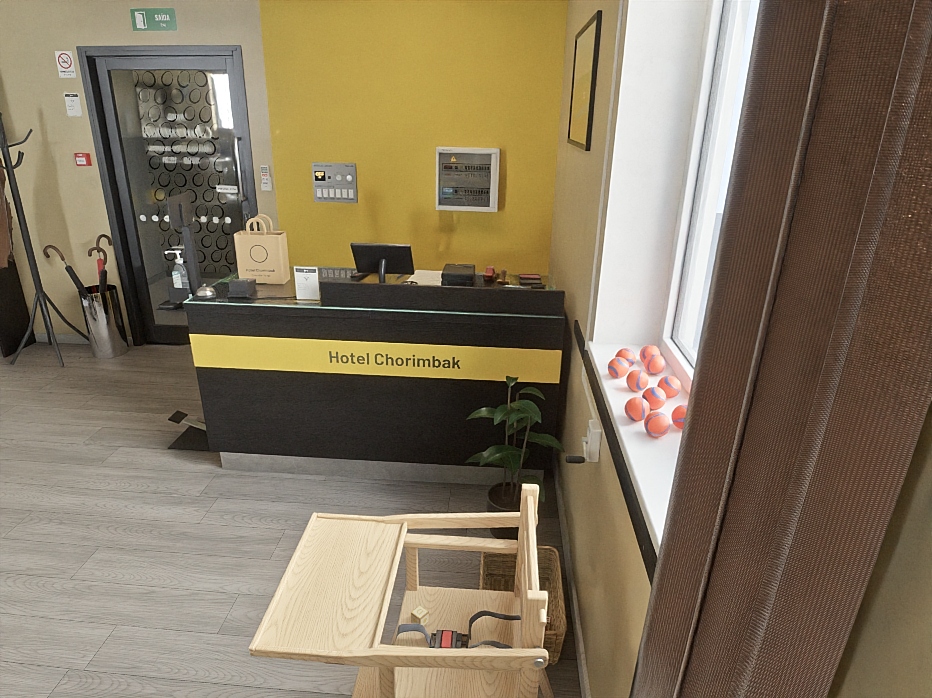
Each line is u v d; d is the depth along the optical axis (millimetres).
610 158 1855
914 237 317
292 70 3649
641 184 1836
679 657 677
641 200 1854
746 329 528
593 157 2212
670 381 1627
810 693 429
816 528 399
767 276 503
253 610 2123
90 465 2948
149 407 3542
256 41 3596
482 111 3679
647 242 1904
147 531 2502
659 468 1324
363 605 1234
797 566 414
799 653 431
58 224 4119
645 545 1194
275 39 3586
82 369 4025
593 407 1972
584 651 1914
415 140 3769
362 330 2579
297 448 2834
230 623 2064
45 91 3774
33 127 3868
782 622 434
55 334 4439
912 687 439
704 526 609
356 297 2522
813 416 367
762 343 451
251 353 2649
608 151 1896
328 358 2636
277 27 3559
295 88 3689
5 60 3712
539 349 2564
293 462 2912
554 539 2532
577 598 2122
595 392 1879
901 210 318
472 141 3751
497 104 3658
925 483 441
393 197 3916
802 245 415
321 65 3629
